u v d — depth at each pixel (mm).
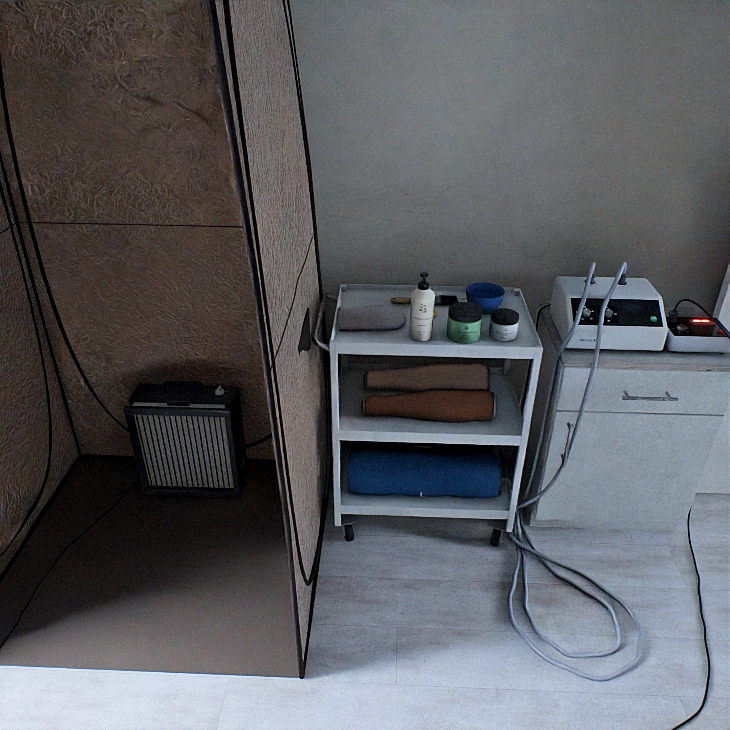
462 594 2143
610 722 1780
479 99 1986
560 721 1782
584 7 1848
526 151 2060
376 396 2144
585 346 2011
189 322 2354
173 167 2046
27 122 1981
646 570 2234
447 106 2000
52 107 1951
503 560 2268
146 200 2114
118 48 1851
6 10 1803
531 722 1779
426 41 1909
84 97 1931
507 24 1878
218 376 2477
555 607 2101
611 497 2253
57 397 2515
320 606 2099
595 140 2035
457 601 2119
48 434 2456
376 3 1864
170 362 2449
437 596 2135
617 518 2303
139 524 2398
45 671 1899
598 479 2214
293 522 1652
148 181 2076
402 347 1901
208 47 1841
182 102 1932
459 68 1943
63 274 2274
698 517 2453
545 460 2201
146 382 2508
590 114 1996
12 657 1932
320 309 2114
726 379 1989
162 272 2251
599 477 2209
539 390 2302
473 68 1942
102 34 1829
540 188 2119
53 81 1907
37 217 2158
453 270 2280
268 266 1390
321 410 2235
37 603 2097
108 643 1974
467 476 2223
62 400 2555
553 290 2182
